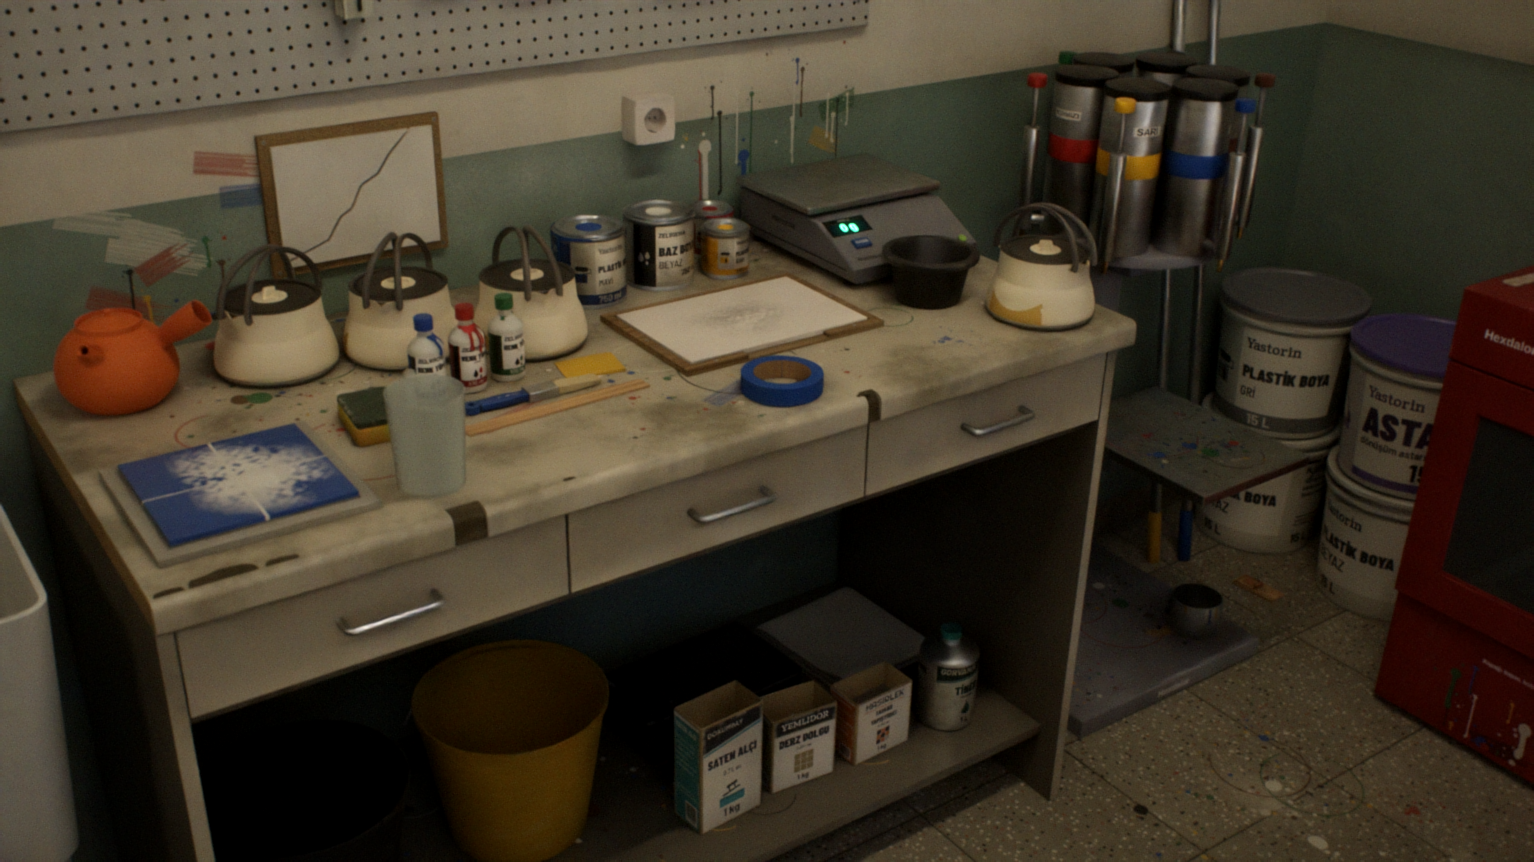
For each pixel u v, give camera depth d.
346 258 2.162
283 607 1.616
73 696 2.185
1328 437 3.290
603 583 1.888
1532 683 2.626
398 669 2.496
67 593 2.057
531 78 2.235
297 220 2.093
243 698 1.630
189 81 1.942
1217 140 2.507
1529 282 2.547
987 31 2.715
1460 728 2.767
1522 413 2.500
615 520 1.835
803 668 2.731
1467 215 3.100
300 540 1.614
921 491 2.723
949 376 2.042
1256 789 2.675
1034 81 2.574
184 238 2.030
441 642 2.526
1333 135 3.311
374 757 2.180
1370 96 3.215
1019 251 2.194
